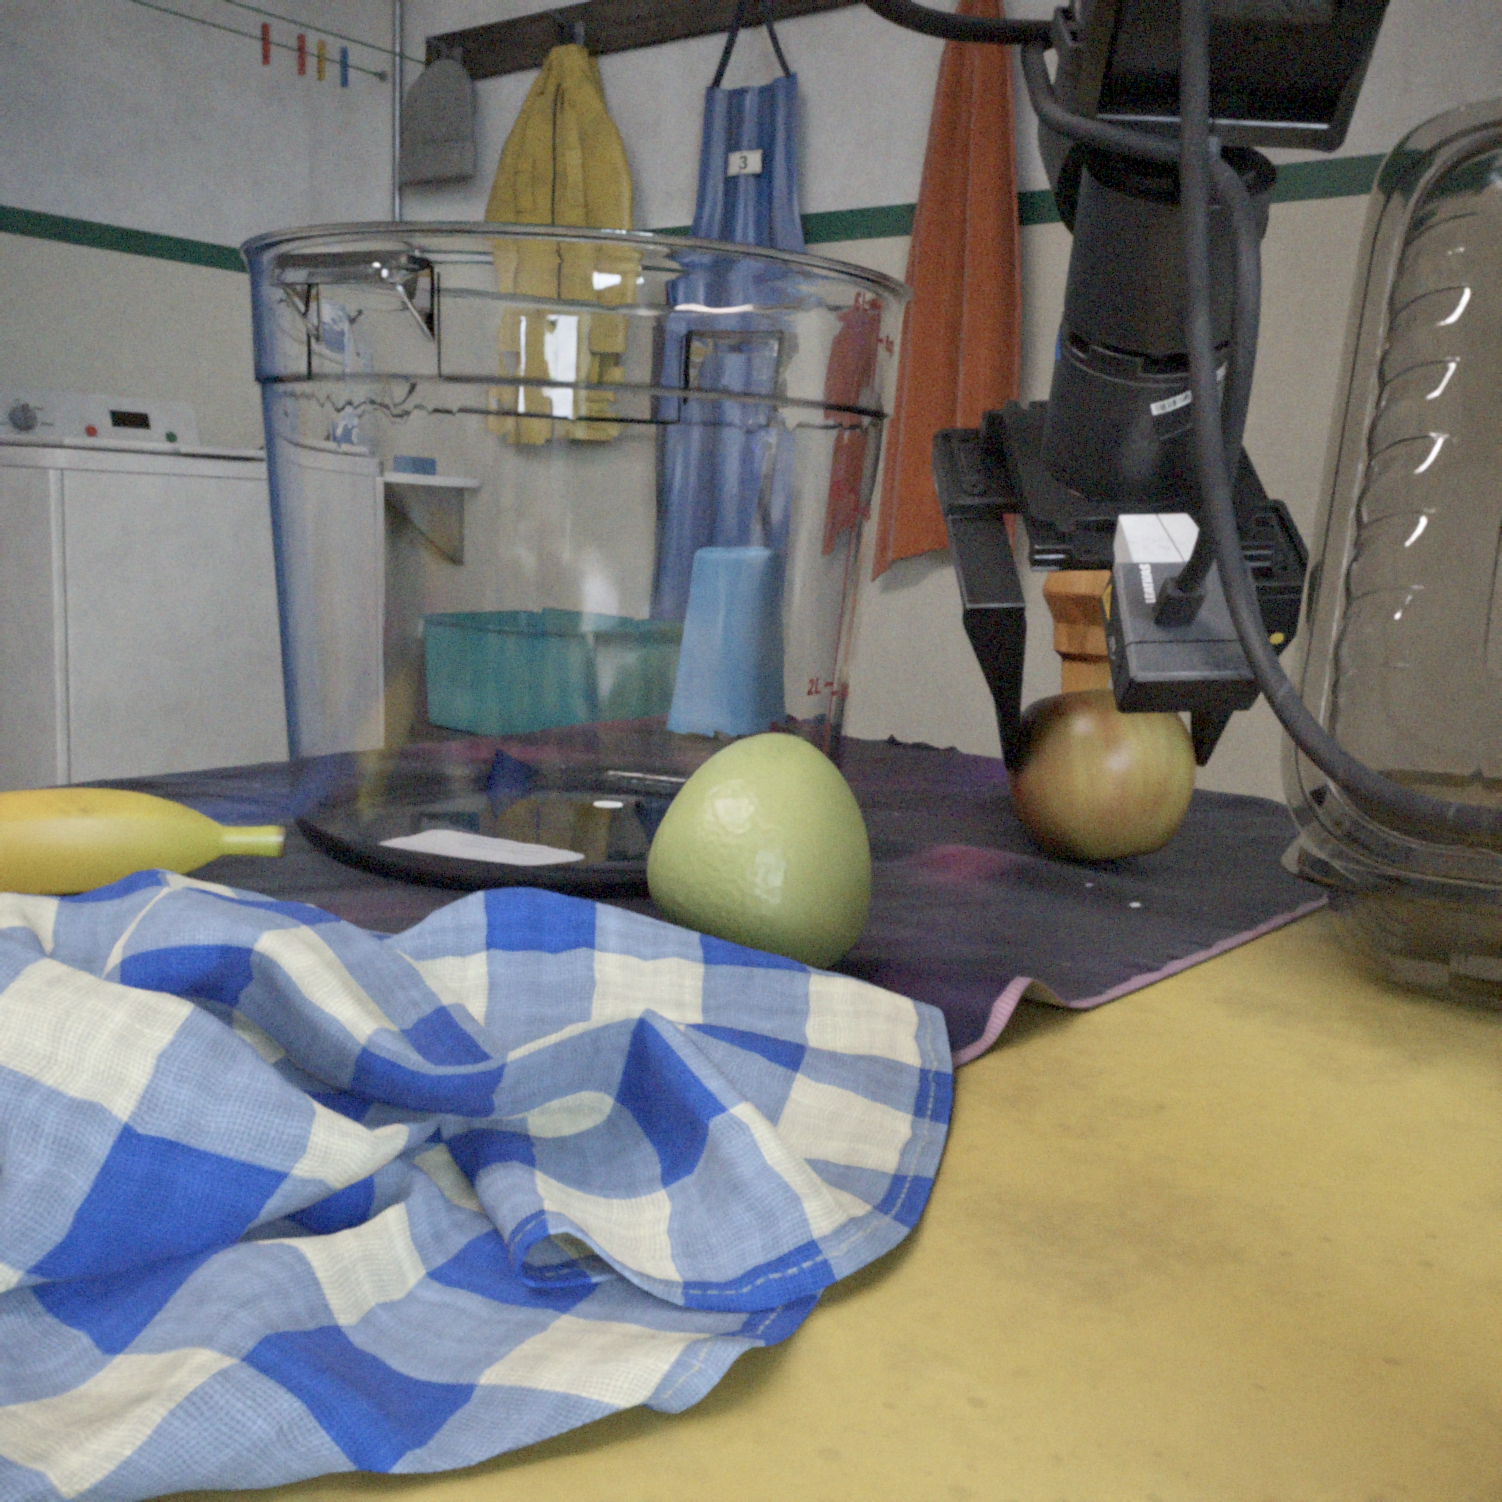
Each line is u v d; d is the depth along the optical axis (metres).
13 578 2.613
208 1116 0.243
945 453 0.587
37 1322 0.229
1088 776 0.558
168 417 3.199
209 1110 0.244
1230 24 0.426
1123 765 0.557
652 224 2.867
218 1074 0.247
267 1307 0.221
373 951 0.306
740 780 0.404
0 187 2.998
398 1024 0.291
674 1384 0.222
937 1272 0.271
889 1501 0.208
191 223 3.295
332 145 3.427
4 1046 0.237
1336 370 2.122
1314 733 0.367
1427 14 2.014
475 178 3.152
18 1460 0.193
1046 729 0.569
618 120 2.896
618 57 2.882
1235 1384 0.241
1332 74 0.441
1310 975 0.462
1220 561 0.397
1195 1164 0.322
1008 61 2.316
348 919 0.469
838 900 0.402
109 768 2.645
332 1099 0.298
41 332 3.091
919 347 2.445
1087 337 0.503
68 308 3.124
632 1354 0.225
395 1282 0.248
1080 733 0.561
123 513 2.603
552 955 0.367
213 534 2.731
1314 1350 0.252
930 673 2.575
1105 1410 0.232
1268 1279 0.275
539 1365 0.225
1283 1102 0.359
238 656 2.801
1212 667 0.468
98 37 3.101
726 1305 0.251
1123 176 0.474
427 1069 0.267
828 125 2.604
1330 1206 0.305
